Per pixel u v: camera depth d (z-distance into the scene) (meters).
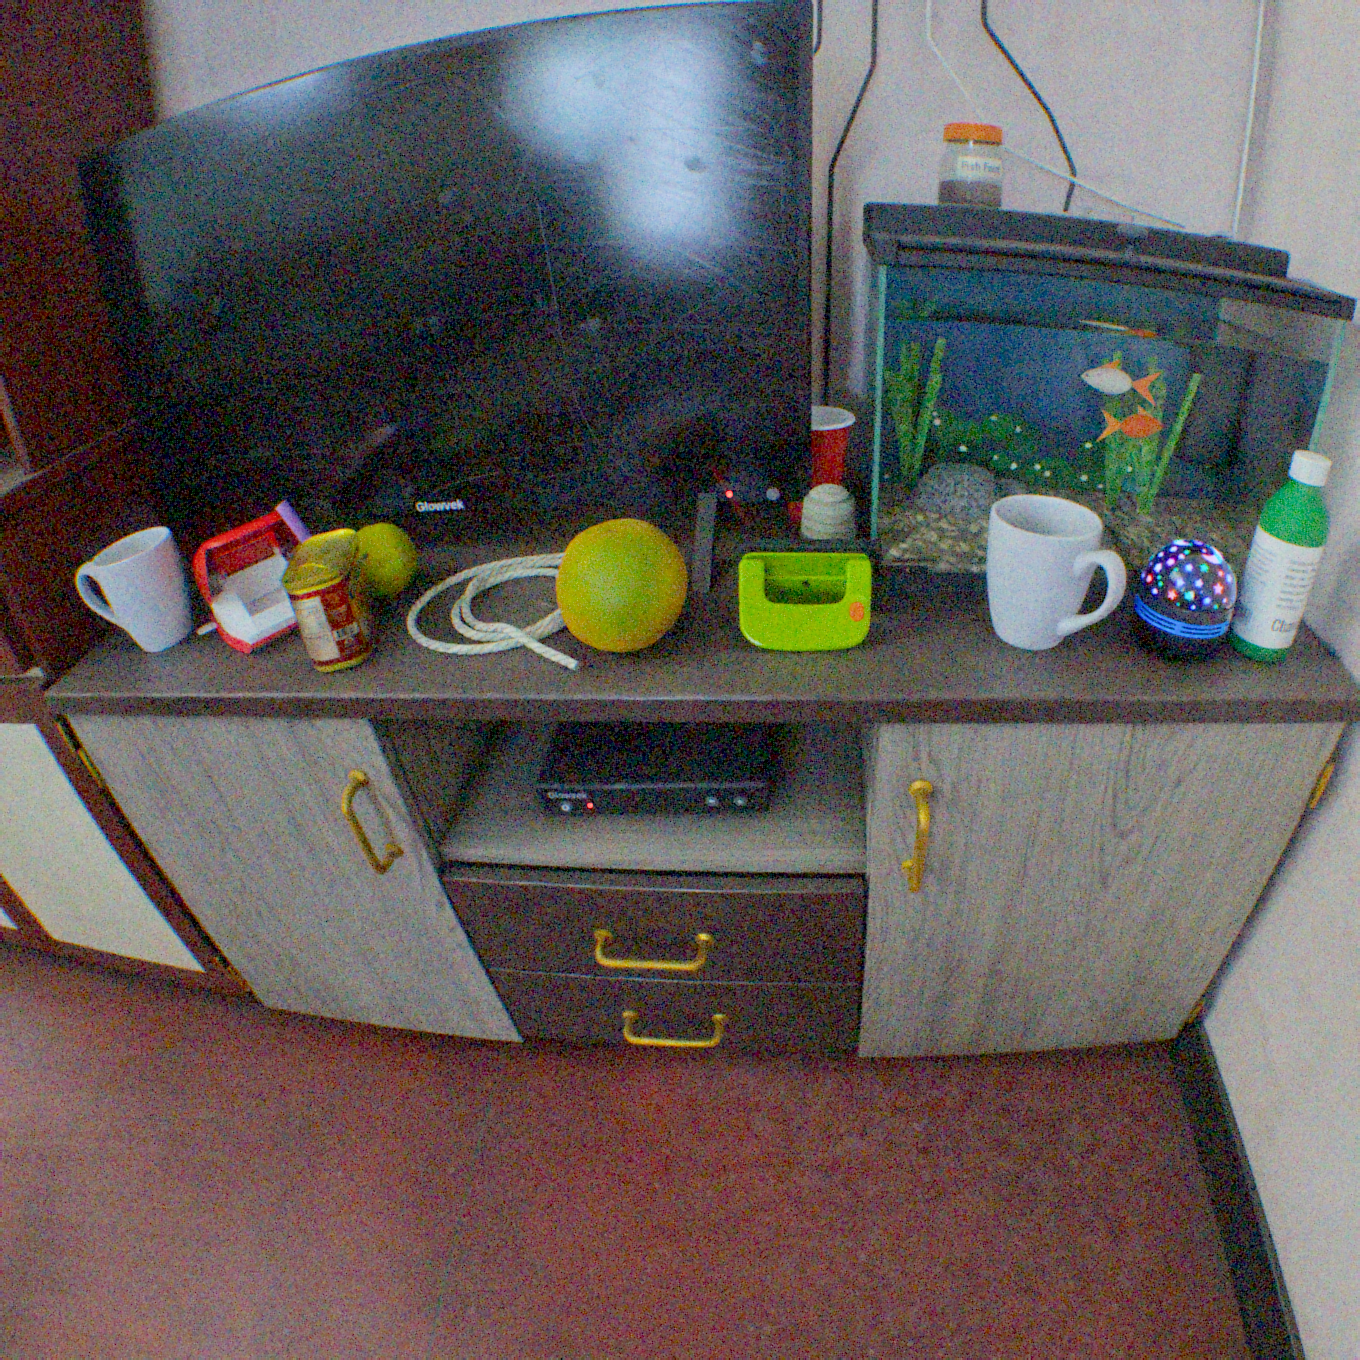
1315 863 0.655
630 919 0.699
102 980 0.896
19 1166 0.623
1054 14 0.583
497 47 0.452
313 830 0.634
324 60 0.564
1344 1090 0.567
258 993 0.822
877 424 0.577
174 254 0.511
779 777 0.766
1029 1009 0.803
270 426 0.625
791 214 0.549
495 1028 0.832
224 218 0.501
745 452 0.670
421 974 0.768
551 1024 0.820
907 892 0.677
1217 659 0.591
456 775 0.713
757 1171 0.806
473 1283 0.665
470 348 0.601
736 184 0.534
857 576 0.576
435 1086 0.859
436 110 0.477
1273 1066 0.690
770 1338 0.650
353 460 0.654
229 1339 0.548
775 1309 0.676
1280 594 0.552
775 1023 0.809
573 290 0.578
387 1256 0.672
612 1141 0.825
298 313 0.564
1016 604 0.565
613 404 0.639
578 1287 0.678
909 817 0.622
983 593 0.658
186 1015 0.880
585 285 0.576
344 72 0.445
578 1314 0.654
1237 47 0.585
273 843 0.646
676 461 0.673
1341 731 0.623
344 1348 0.576
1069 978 0.769
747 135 0.510
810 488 0.694
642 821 0.712
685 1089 0.889
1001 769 0.593
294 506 0.677
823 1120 0.862
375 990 0.795
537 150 0.506
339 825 0.629
